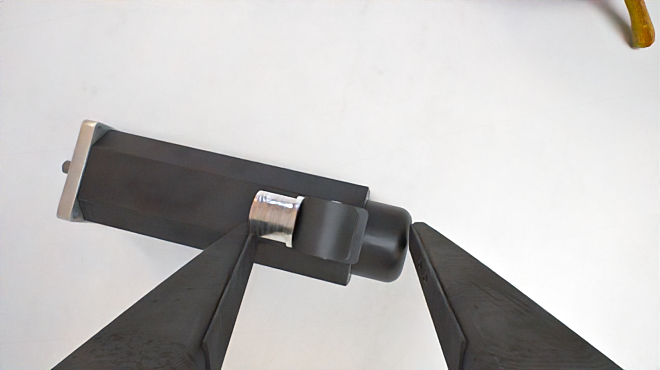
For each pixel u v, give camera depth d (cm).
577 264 19.4
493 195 20.1
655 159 19.5
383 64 21.3
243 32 22.3
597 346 19.0
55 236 22.2
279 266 17.8
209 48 22.4
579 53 20.4
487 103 20.6
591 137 19.9
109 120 22.6
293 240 14.8
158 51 22.7
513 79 20.6
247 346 20.6
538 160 20.1
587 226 19.6
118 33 23.0
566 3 20.7
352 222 14.6
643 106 19.8
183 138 22.0
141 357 9.7
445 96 20.8
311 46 21.8
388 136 20.9
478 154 20.4
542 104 20.3
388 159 20.8
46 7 23.6
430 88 20.9
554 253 19.6
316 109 21.5
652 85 19.9
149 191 17.9
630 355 18.8
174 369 9.4
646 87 19.9
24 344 21.8
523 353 9.7
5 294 22.2
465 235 20.1
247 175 17.8
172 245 21.5
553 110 20.2
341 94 21.4
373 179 20.8
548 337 10.2
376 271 17.5
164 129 22.2
